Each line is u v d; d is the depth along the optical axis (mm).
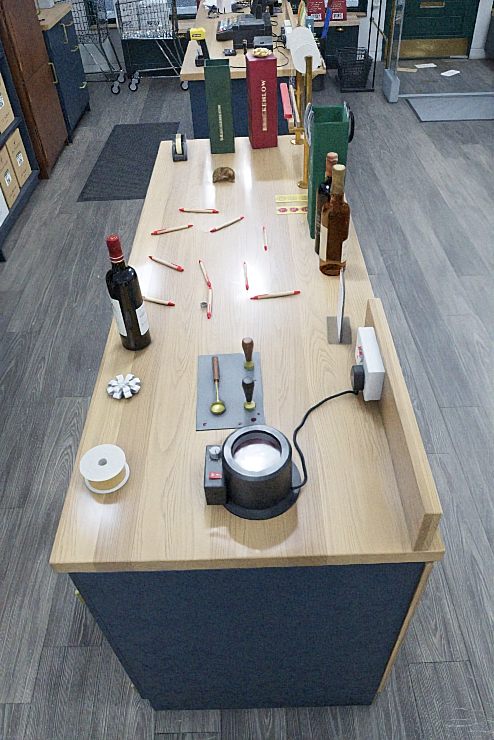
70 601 1881
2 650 1769
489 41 5976
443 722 1577
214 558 992
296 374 1319
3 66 3682
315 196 1650
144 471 1133
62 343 2862
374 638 1260
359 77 5701
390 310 2954
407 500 1009
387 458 1134
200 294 1564
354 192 3933
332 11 5656
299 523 1035
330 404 1246
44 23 4196
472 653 1710
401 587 1081
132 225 3714
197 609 1136
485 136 4582
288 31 3248
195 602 1113
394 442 1096
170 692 1511
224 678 1434
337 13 5670
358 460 1133
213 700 1565
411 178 4062
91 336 2894
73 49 4838
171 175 2127
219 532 1028
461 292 3046
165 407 1259
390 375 1128
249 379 1188
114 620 1171
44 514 2132
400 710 1605
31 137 4068
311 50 1793
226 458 1020
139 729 1595
